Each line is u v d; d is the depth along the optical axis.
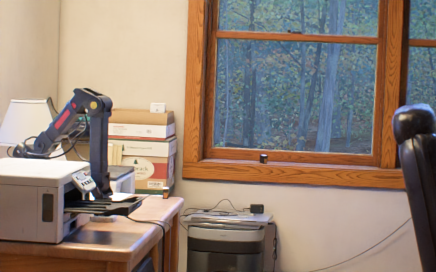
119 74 4.966
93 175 3.332
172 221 3.878
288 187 4.919
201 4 4.873
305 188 4.910
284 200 4.926
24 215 2.920
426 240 3.741
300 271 4.946
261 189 4.934
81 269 2.938
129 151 4.705
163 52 4.932
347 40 4.958
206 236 4.686
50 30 4.812
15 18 4.264
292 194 4.919
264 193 4.934
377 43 4.942
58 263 2.945
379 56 4.946
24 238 2.926
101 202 3.160
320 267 4.934
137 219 3.406
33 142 3.747
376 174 4.846
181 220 4.992
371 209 4.882
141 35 4.938
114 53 4.960
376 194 4.873
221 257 4.683
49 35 4.800
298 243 4.936
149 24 4.929
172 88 4.942
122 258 2.887
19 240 2.933
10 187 2.918
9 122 3.776
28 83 4.501
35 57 4.589
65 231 3.002
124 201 3.185
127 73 4.961
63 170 3.051
